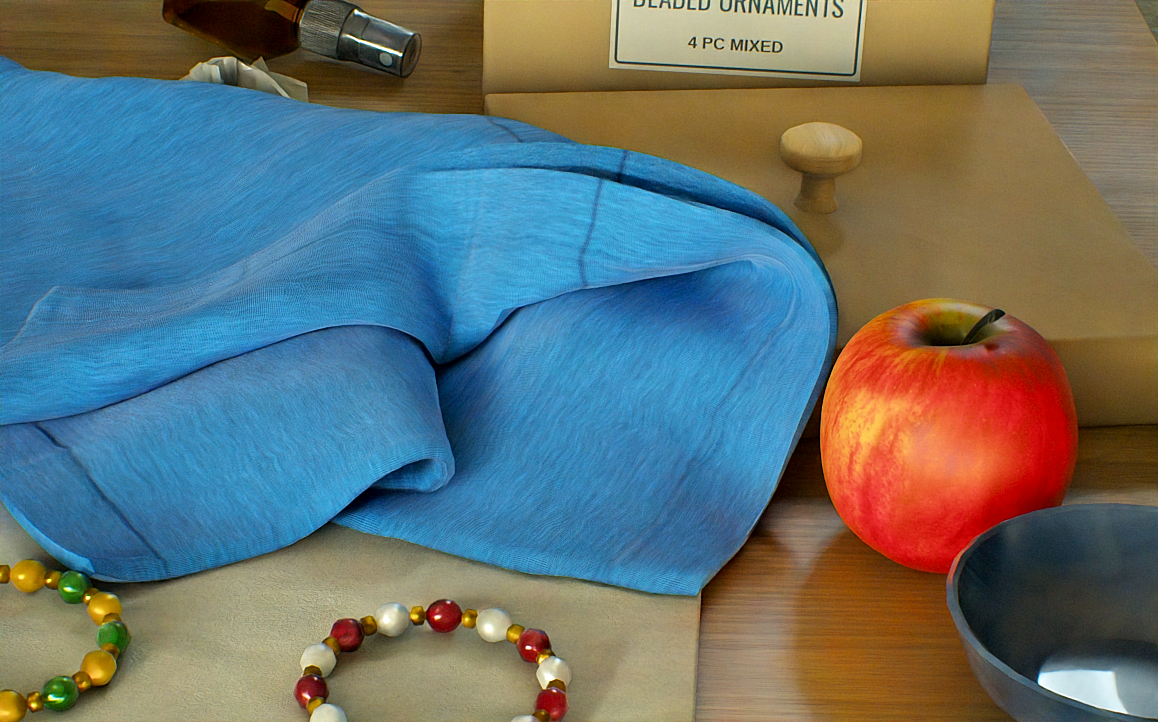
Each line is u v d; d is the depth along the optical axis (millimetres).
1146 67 1086
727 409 785
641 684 699
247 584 732
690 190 803
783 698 702
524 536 748
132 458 766
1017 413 723
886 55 1002
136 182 919
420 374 789
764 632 728
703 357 791
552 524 752
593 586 738
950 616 738
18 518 752
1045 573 728
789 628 730
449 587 735
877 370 735
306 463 756
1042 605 724
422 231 836
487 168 829
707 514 764
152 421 775
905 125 949
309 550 748
